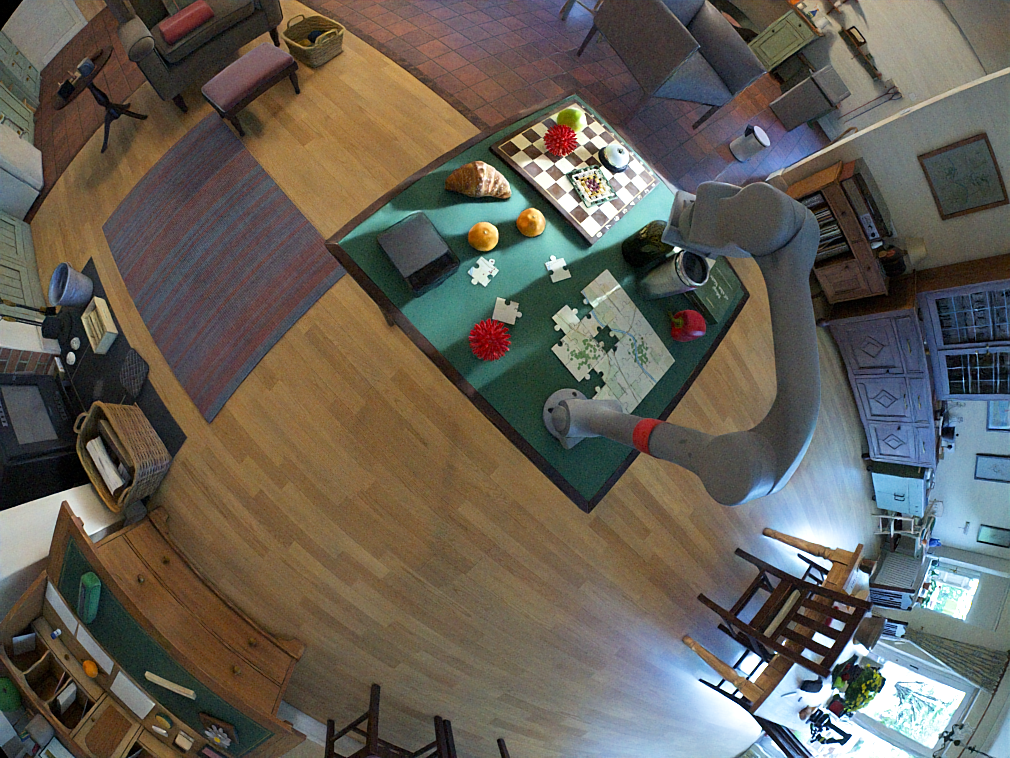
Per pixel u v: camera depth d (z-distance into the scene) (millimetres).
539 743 1462
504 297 686
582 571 1519
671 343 797
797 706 1143
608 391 743
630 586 1596
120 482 749
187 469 1036
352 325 1258
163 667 385
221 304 1088
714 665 1400
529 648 1446
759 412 1855
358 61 1205
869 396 1993
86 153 656
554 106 723
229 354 1105
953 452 1595
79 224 733
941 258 1092
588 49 1579
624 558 1582
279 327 1169
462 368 663
